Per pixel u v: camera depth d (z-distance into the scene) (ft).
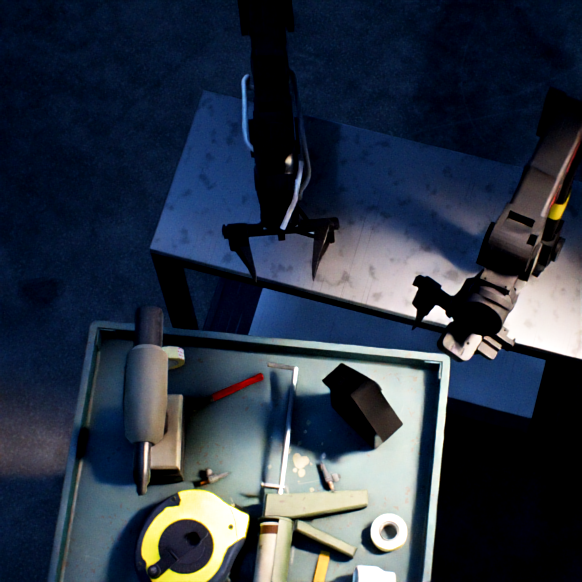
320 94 12.739
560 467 10.898
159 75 12.818
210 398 9.041
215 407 9.061
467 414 11.007
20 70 12.853
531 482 11.677
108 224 12.400
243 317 11.362
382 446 8.971
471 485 11.677
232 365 9.141
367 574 8.588
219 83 12.786
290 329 10.973
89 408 9.066
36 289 12.233
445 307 8.060
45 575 11.510
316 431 9.005
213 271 9.352
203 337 9.079
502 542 11.536
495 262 7.753
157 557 8.649
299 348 9.070
